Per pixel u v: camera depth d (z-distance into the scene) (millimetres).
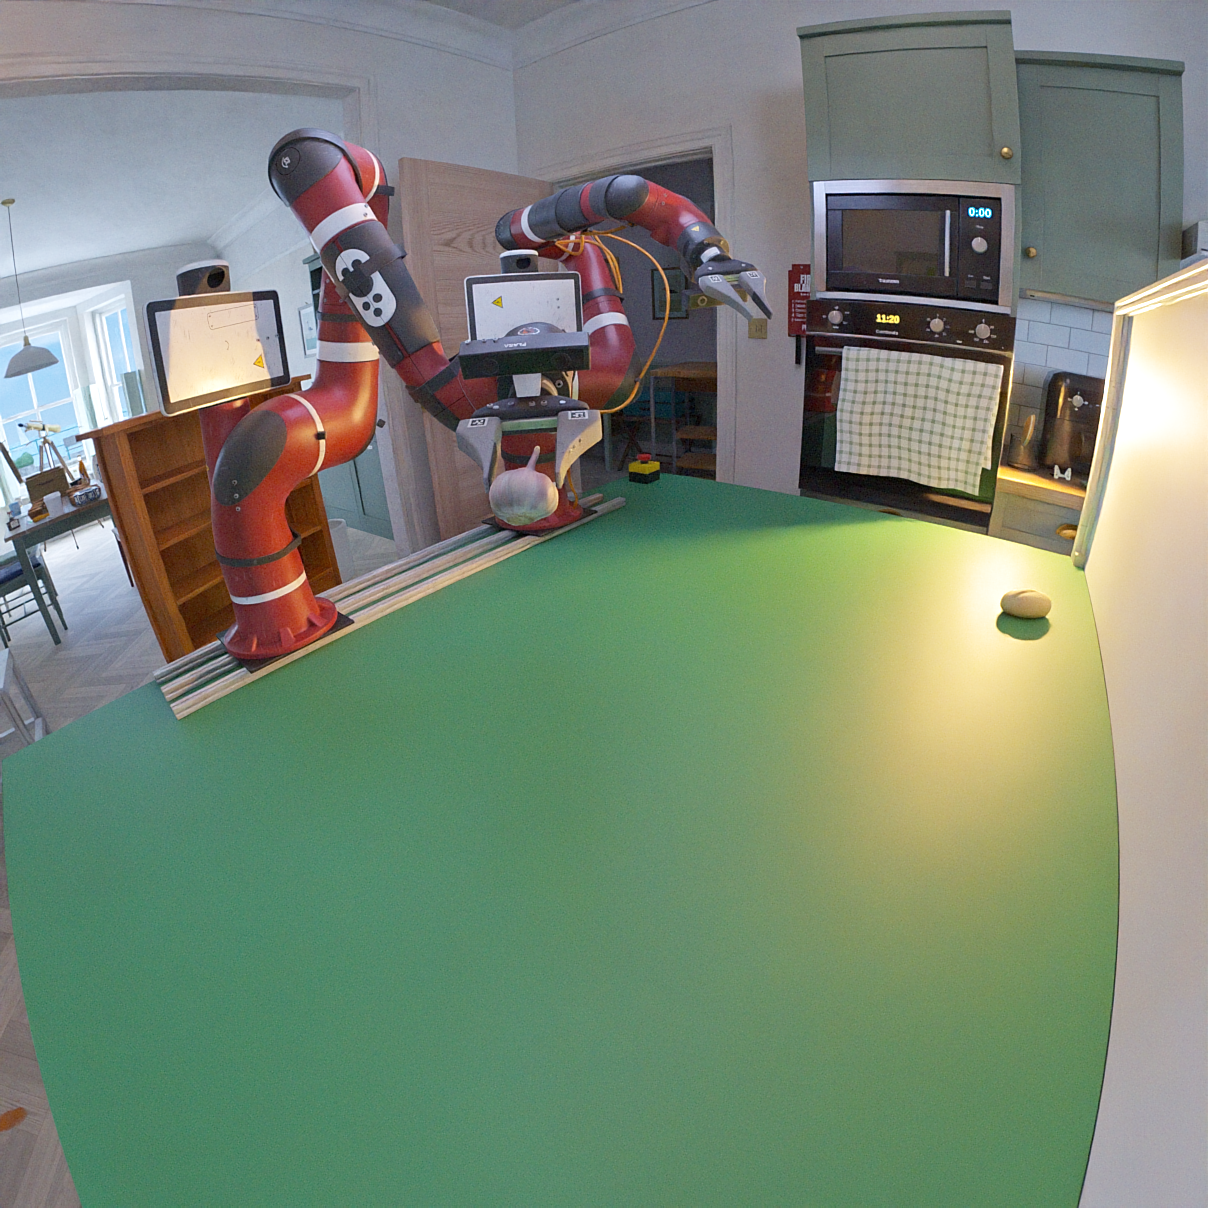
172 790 594
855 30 990
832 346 1472
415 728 710
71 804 552
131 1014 333
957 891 438
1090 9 828
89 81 954
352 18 1481
